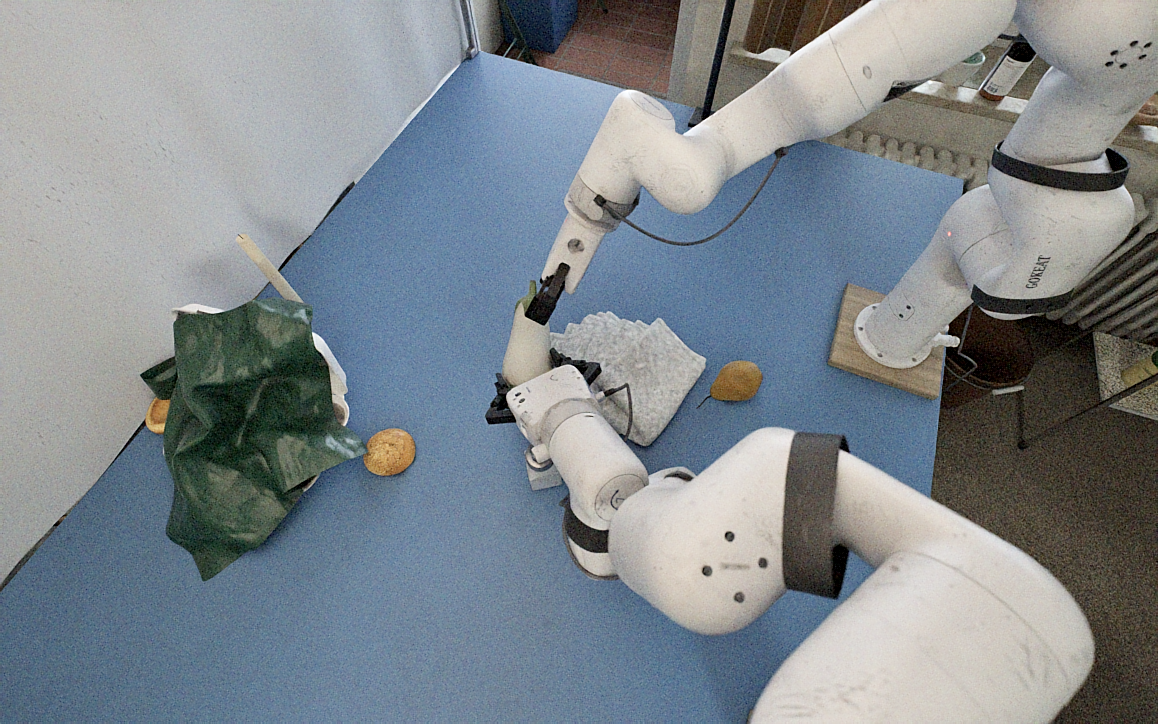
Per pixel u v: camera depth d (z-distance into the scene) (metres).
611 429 0.577
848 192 1.121
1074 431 1.801
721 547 0.302
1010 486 1.709
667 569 0.306
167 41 0.707
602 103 1.256
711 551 0.301
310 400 0.817
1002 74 1.378
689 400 0.889
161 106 0.731
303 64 0.917
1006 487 1.708
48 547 0.771
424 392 0.893
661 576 0.308
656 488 0.451
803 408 0.883
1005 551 0.250
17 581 0.749
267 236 0.969
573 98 1.264
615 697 0.687
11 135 0.597
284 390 0.795
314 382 0.817
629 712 0.679
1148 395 1.520
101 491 0.810
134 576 0.753
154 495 0.808
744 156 0.632
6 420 0.682
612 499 0.515
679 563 0.303
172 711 0.677
